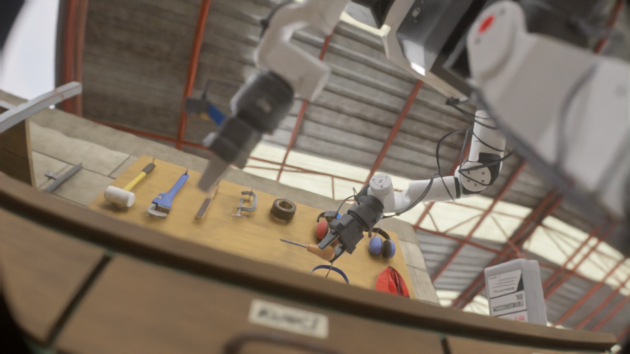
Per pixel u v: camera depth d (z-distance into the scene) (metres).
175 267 0.398
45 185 1.076
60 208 0.369
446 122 3.714
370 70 3.169
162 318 0.319
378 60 3.126
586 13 0.336
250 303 0.379
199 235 1.156
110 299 0.311
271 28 0.472
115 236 0.378
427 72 0.610
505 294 0.701
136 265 0.359
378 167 3.919
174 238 0.410
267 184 1.681
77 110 2.569
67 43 2.362
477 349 0.445
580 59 0.267
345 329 0.398
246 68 2.917
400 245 1.664
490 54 0.361
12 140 0.850
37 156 1.175
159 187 1.290
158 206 1.121
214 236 1.181
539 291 0.652
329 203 1.752
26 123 0.828
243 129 0.453
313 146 3.544
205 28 2.668
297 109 3.253
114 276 0.335
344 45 2.977
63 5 2.213
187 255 0.396
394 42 0.681
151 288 0.343
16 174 0.914
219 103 3.052
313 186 3.860
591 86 0.250
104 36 2.492
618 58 3.698
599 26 0.335
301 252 1.286
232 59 2.857
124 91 2.788
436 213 4.629
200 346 0.310
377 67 3.189
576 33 0.348
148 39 2.591
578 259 5.403
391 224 1.810
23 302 0.258
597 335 0.567
